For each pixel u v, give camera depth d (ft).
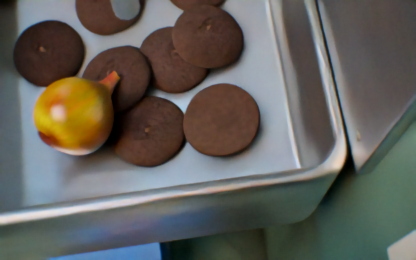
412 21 1.018
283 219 1.892
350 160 1.669
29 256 1.881
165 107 2.043
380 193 1.439
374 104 1.281
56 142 1.861
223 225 1.849
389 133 1.222
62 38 2.128
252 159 2.024
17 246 1.722
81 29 2.194
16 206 1.989
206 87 2.046
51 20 2.176
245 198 1.564
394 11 1.093
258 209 1.708
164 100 2.064
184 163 2.025
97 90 1.891
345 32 1.423
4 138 2.066
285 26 1.980
